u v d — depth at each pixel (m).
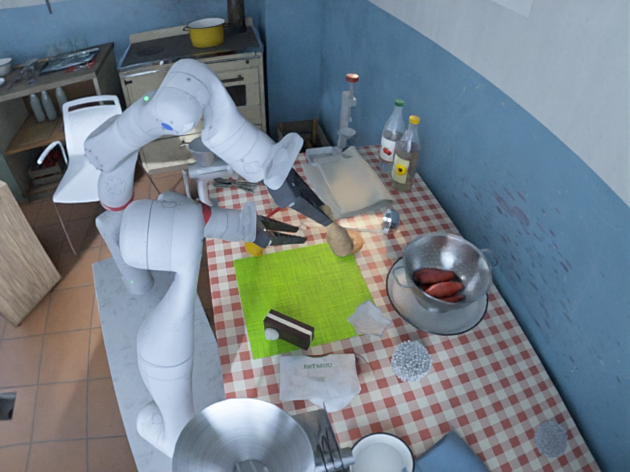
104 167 0.672
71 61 2.103
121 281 1.254
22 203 2.417
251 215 0.841
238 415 0.547
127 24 2.303
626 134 0.608
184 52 2.158
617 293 0.689
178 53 2.150
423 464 0.720
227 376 0.871
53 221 2.296
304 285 1.066
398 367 0.852
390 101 1.655
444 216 1.289
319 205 0.747
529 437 0.768
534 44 0.789
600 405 0.743
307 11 2.293
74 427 1.401
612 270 0.699
